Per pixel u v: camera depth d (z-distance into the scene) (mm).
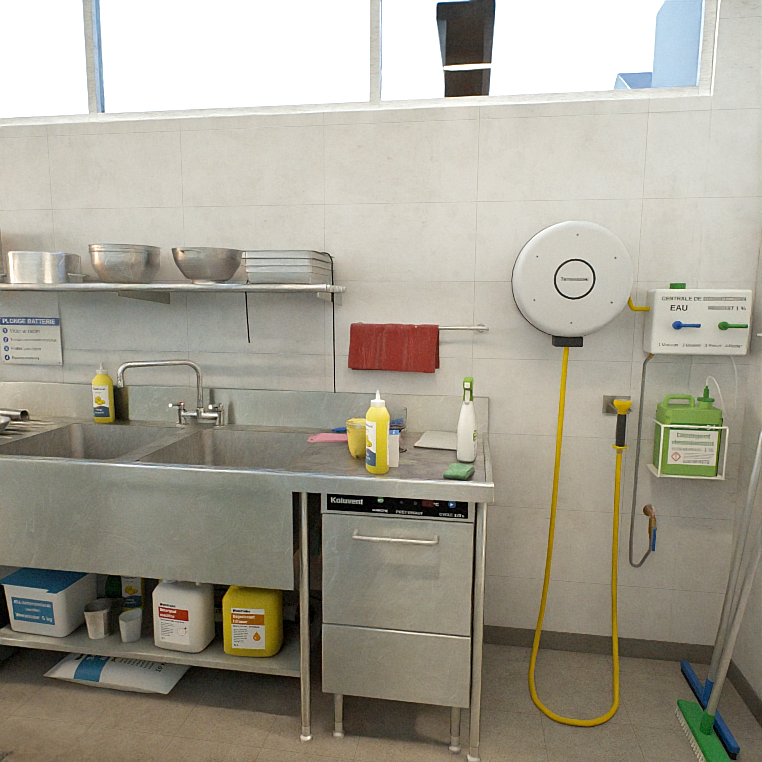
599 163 2126
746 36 2001
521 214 2191
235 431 2335
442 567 1714
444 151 2204
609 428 2244
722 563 2245
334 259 2323
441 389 2325
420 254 2268
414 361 2261
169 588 1968
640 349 2189
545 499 2318
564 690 2137
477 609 1724
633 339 2188
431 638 1749
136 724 1947
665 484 2239
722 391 2163
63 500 1850
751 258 2089
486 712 2019
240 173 2336
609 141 2111
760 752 1848
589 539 2312
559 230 1987
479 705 1767
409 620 1752
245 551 1775
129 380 2531
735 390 2156
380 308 2320
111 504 1825
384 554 1737
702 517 2234
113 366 2534
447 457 1945
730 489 2205
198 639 1960
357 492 1675
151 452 1977
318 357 2386
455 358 2300
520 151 2162
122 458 1898
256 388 2445
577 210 2159
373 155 2246
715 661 1997
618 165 2117
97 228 2461
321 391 2384
